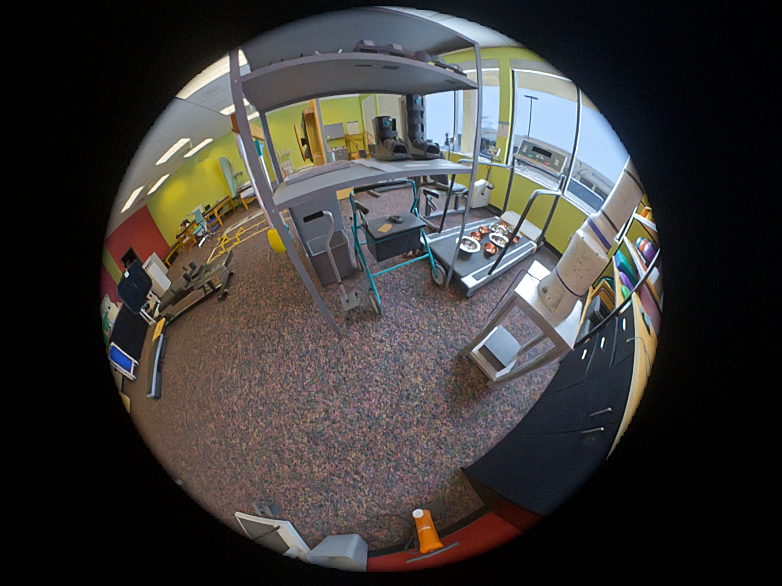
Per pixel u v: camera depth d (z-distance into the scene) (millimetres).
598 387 206
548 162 866
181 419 522
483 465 434
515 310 1209
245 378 983
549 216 1230
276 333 1258
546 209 1521
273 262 1915
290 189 579
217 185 3826
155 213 2159
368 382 994
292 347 1174
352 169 672
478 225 1781
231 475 379
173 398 635
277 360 1102
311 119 868
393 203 2691
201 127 1108
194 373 922
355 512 389
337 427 803
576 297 317
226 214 4860
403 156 710
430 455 650
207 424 625
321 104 3644
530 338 1020
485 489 279
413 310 1322
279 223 506
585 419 163
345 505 426
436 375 983
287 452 655
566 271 331
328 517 337
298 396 930
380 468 621
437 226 2112
